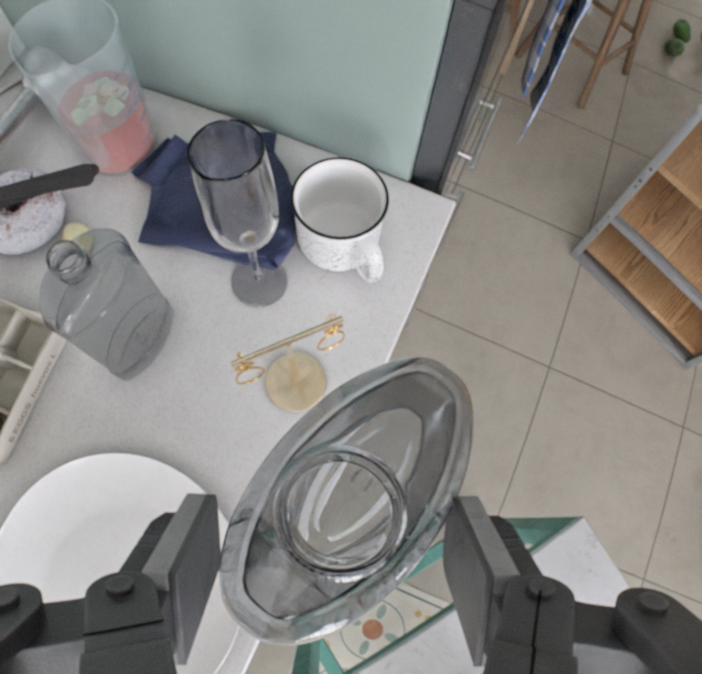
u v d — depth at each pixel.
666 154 1.089
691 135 1.180
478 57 0.422
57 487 0.465
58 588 0.445
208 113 0.623
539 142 1.730
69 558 0.454
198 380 0.519
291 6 0.436
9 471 0.482
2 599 0.078
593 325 1.522
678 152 1.160
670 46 1.864
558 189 1.671
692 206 1.373
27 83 0.579
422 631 0.600
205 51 0.534
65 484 0.466
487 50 0.399
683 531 1.335
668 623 0.077
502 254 1.586
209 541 0.121
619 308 1.543
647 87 1.847
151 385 0.515
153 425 0.503
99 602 0.082
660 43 1.933
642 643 0.075
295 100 0.552
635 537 1.329
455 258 1.575
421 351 1.480
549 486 1.370
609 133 1.761
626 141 1.753
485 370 1.468
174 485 0.470
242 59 0.524
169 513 0.124
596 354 1.493
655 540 1.327
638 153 1.739
